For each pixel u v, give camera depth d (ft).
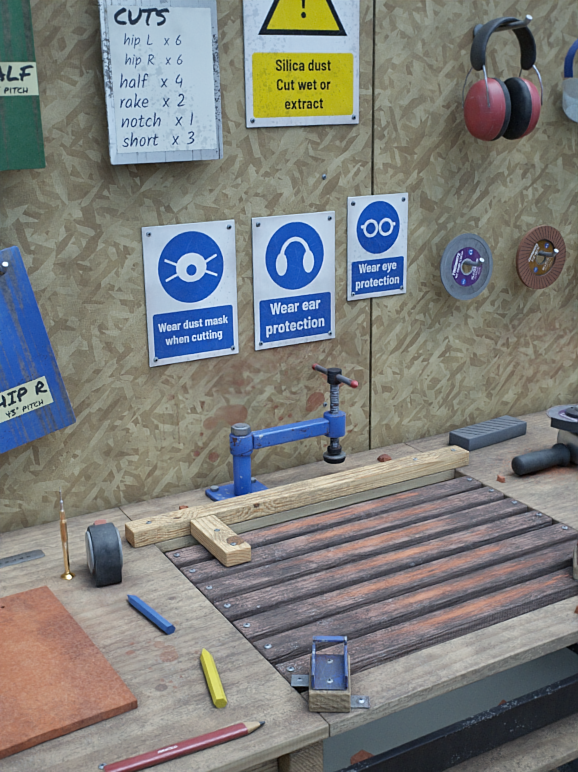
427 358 5.653
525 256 5.630
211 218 4.752
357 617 3.819
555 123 5.690
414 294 5.489
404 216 5.307
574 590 4.066
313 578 4.135
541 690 3.971
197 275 4.779
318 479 4.974
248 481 4.905
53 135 4.277
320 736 3.182
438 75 5.201
